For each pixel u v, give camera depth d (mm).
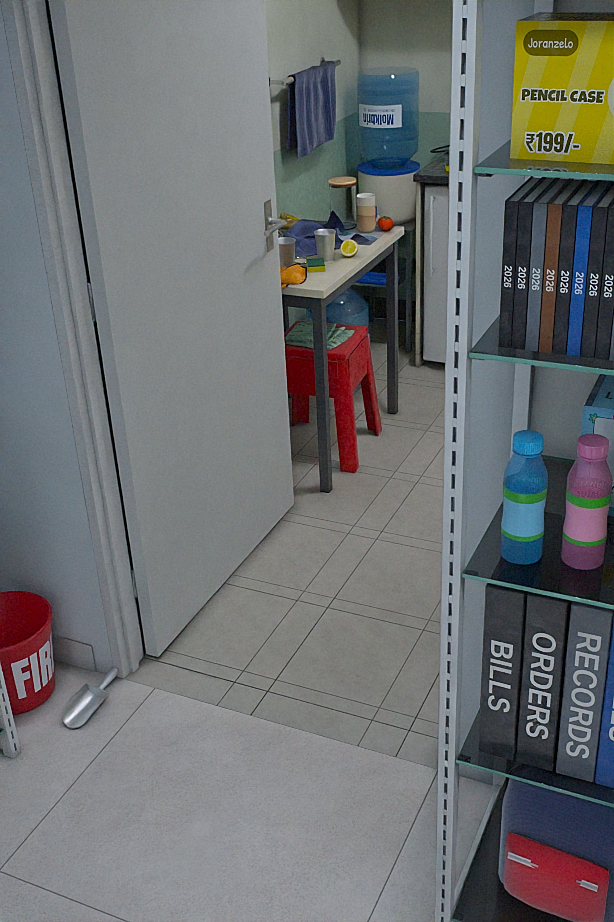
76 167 2286
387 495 3661
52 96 2197
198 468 2951
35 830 2395
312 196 4429
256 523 3366
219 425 3024
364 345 3838
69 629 2854
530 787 1946
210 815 2412
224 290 2921
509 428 2012
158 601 2865
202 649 2950
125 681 2843
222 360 2977
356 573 3248
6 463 2657
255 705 2735
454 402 1529
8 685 2678
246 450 3213
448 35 4446
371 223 3828
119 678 2855
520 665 1744
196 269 2763
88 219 2335
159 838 2359
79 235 2357
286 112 4083
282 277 3365
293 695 2763
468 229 1395
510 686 1767
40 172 2202
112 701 2774
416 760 2536
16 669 2659
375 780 2485
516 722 1802
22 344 2446
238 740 2624
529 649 1715
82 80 2208
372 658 2883
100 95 2272
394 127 4396
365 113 4413
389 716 2676
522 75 1337
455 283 1437
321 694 2762
